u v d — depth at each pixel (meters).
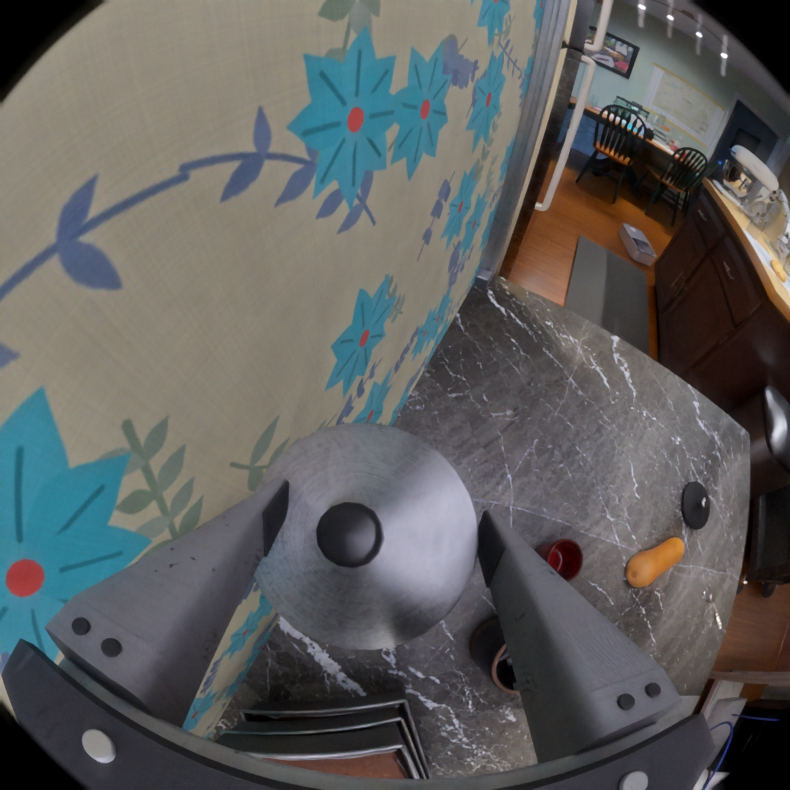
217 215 0.072
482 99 0.187
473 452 0.484
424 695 0.325
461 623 0.375
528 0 0.119
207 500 0.129
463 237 0.363
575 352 0.575
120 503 0.078
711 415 0.529
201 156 0.056
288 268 0.116
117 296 0.056
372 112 0.101
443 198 0.233
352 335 0.206
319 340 0.168
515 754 0.266
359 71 0.078
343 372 0.221
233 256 0.087
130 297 0.060
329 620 0.108
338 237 0.135
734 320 0.754
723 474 0.467
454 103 0.154
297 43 0.050
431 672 0.342
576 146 2.898
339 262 0.148
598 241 1.912
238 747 0.171
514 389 0.533
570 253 1.798
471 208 0.331
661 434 0.505
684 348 1.098
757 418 0.709
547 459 0.482
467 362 0.552
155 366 0.077
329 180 0.107
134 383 0.072
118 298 0.056
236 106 0.053
